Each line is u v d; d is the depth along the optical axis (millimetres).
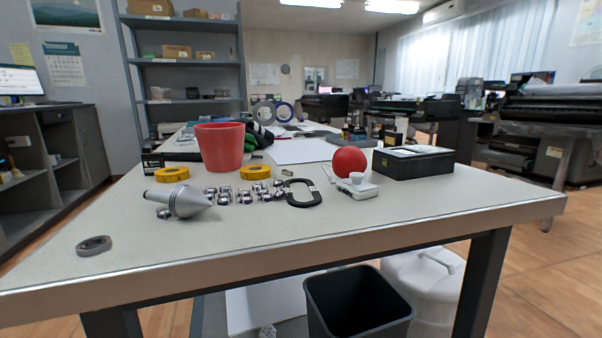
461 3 4914
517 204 368
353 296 781
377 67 7983
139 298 248
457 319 527
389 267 859
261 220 330
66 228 318
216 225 319
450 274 805
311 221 325
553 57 3756
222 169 531
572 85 1761
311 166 572
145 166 517
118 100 2777
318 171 534
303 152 692
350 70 8329
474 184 444
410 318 582
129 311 309
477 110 2935
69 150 2366
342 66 8221
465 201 377
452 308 753
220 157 517
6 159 1878
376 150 514
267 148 752
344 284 759
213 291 321
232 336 809
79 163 2416
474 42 4808
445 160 491
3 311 217
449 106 2733
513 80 3550
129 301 246
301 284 1020
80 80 2634
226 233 301
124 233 304
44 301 224
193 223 325
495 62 4472
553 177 1744
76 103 2532
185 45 2810
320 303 745
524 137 1993
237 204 380
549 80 3286
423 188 430
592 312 1135
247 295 968
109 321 287
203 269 258
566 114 1573
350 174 407
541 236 1730
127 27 2626
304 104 5387
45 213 1975
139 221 333
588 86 1700
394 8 5326
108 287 236
